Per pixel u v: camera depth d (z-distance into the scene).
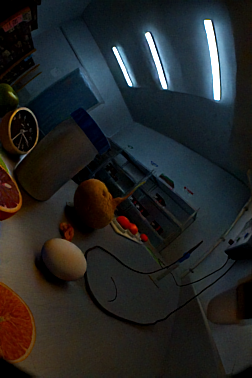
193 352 0.063
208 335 0.083
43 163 0.167
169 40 1.545
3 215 0.070
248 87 0.784
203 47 1.247
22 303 0.051
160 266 0.697
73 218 0.269
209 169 3.220
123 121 5.598
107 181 4.258
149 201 3.362
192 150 3.742
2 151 0.154
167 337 0.135
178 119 3.335
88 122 0.174
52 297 0.084
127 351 0.072
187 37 1.264
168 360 0.068
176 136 4.018
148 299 0.238
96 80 3.894
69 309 0.086
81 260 0.119
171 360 0.065
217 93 1.734
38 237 0.134
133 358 0.064
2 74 0.824
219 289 0.328
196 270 1.204
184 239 2.559
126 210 3.447
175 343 0.107
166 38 1.540
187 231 2.628
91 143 0.192
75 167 0.198
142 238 0.836
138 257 0.479
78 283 0.132
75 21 1.970
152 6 0.975
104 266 0.225
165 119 3.835
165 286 0.431
